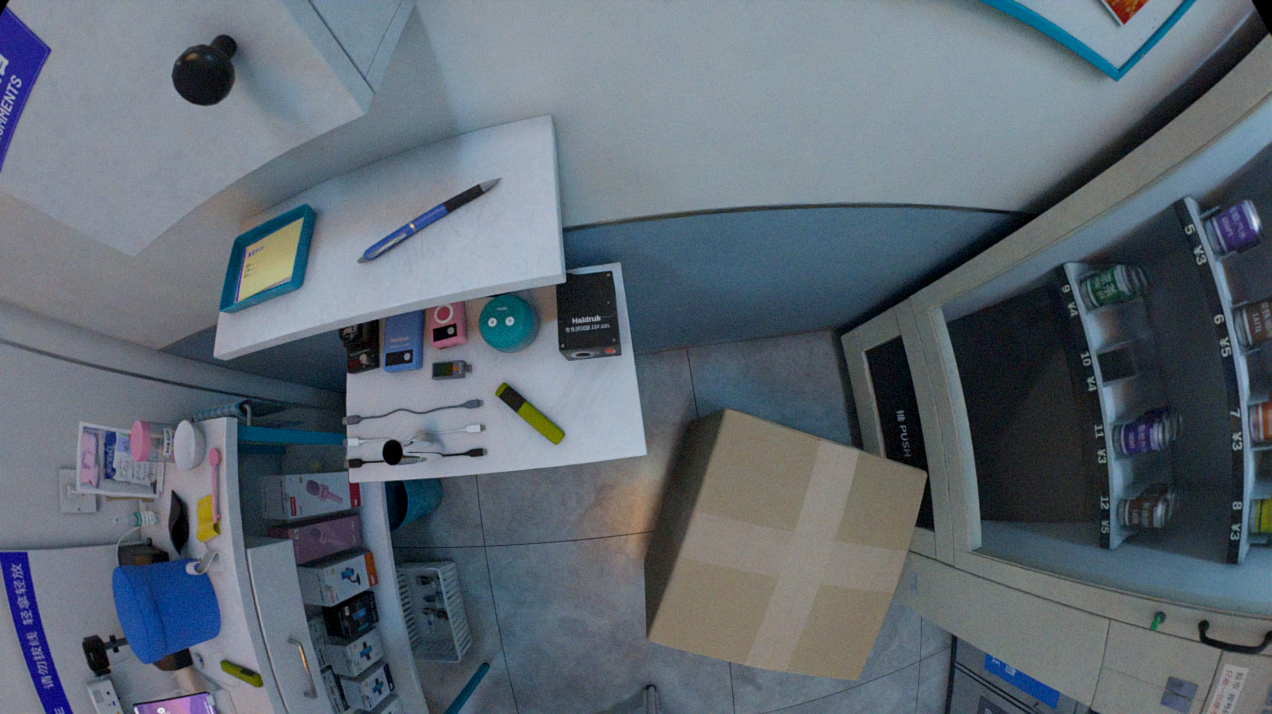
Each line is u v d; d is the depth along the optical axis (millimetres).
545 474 1202
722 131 329
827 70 249
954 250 634
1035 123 255
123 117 55
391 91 220
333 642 631
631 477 1192
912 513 651
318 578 604
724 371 1247
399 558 1157
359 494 801
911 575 825
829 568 639
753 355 1253
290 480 591
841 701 997
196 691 301
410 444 429
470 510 1186
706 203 455
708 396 1233
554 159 276
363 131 249
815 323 1134
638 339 1063
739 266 657
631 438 506
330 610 640
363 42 117
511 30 198
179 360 542
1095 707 194
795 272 708
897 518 651
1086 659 257
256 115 103
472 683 943
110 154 63
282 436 525
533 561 1149
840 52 228
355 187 280
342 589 645
